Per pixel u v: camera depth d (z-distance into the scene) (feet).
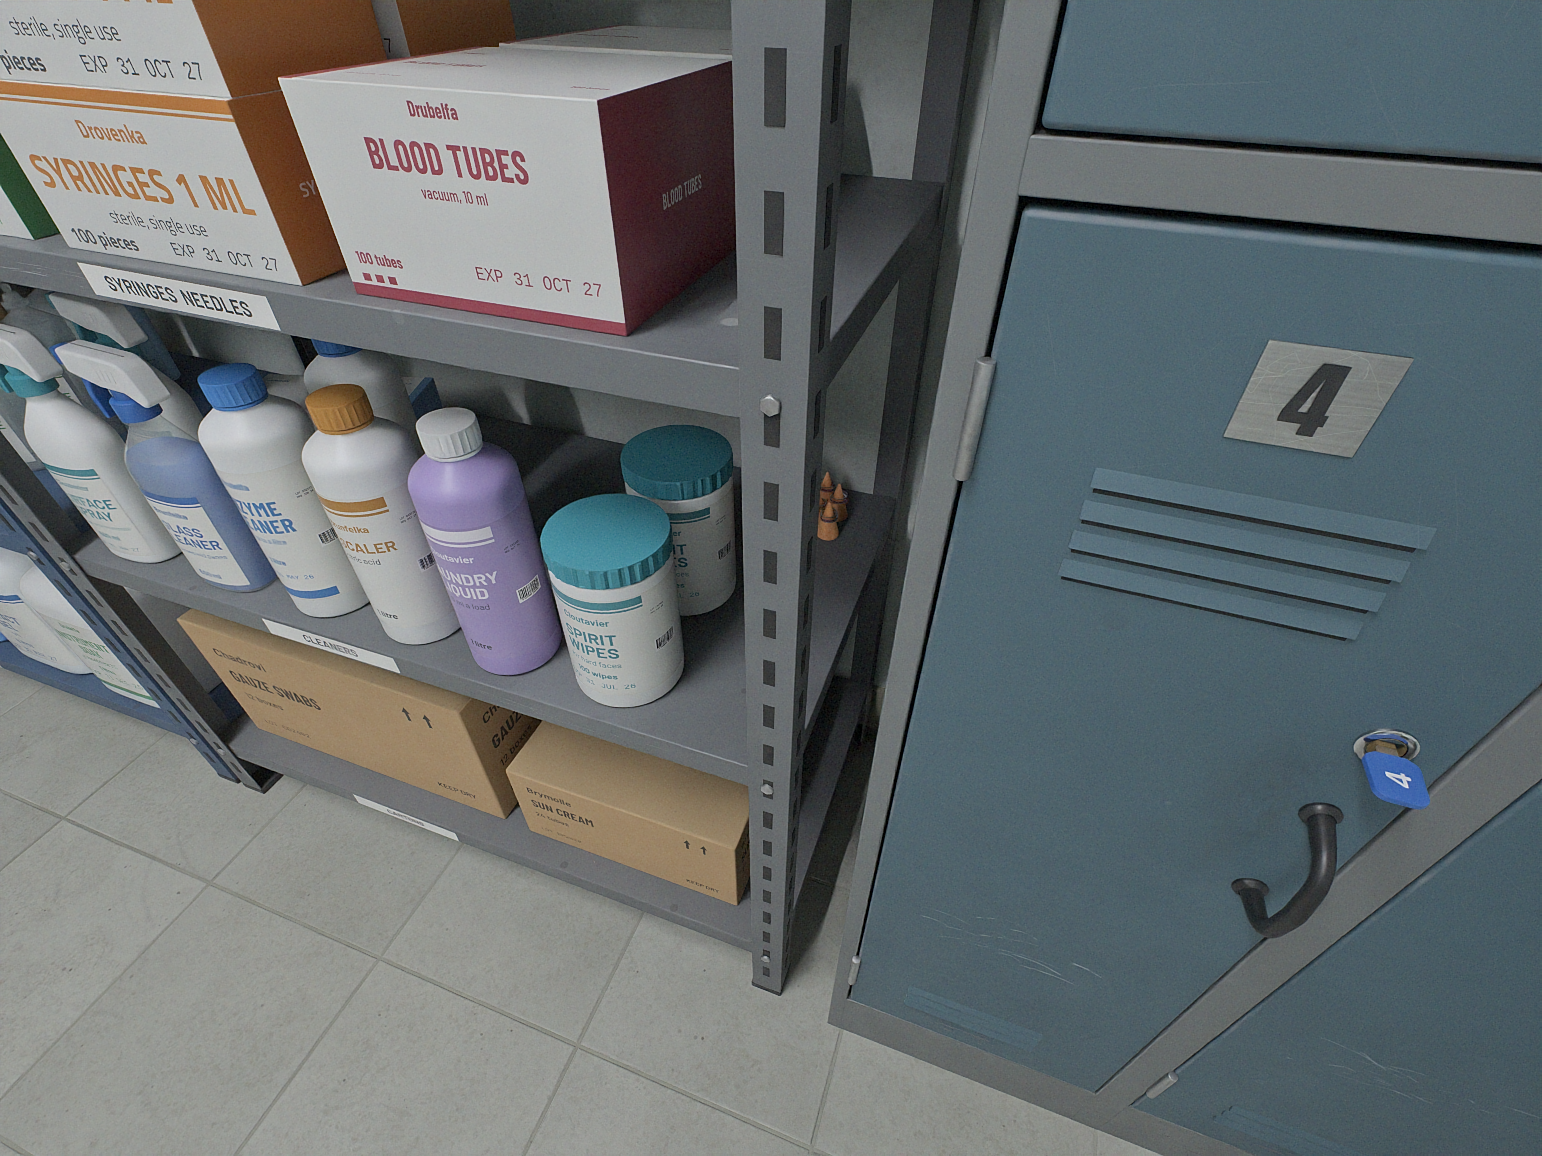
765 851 2.272
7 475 2.548
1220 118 0.790
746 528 1.447
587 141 1.133
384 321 1.447
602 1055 2.872
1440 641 1.075
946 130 2.152
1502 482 0.918
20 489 2.592
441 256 1.357
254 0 1.302
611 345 1.306
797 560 1.454
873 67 2.159
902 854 1.952
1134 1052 2.213
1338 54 0.729
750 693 1.785
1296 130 0.776
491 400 3.530
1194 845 1.537
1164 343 0.949
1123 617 1.238
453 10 1.713
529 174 1.198
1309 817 1.357
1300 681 1.199
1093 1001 2.101
